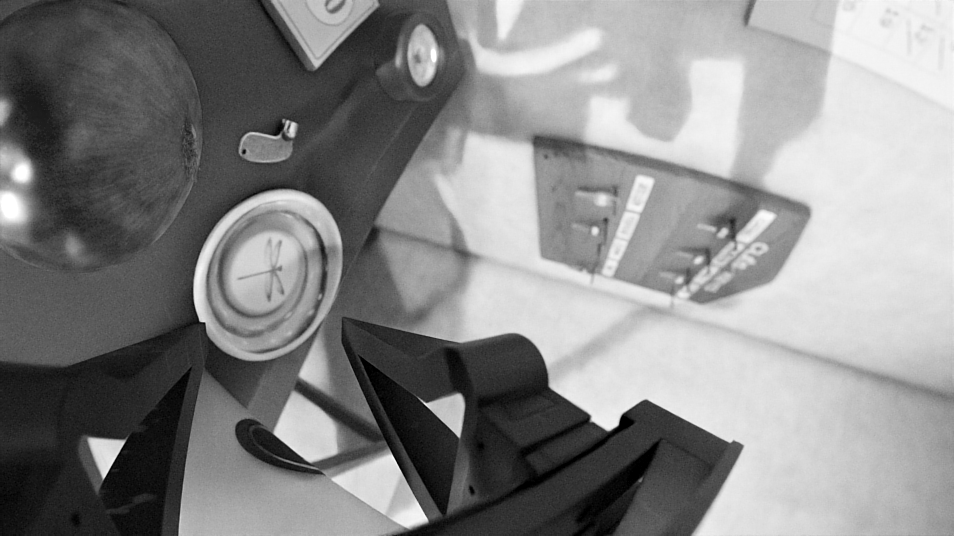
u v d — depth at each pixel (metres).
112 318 0.093
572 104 0.347
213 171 0.126
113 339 0.094
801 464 0.499
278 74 0.140
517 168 0.501
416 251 0.984
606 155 0.375
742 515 0.497
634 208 0.431
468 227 0.779
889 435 0.429
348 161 0.210
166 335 0.066
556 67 0.310
